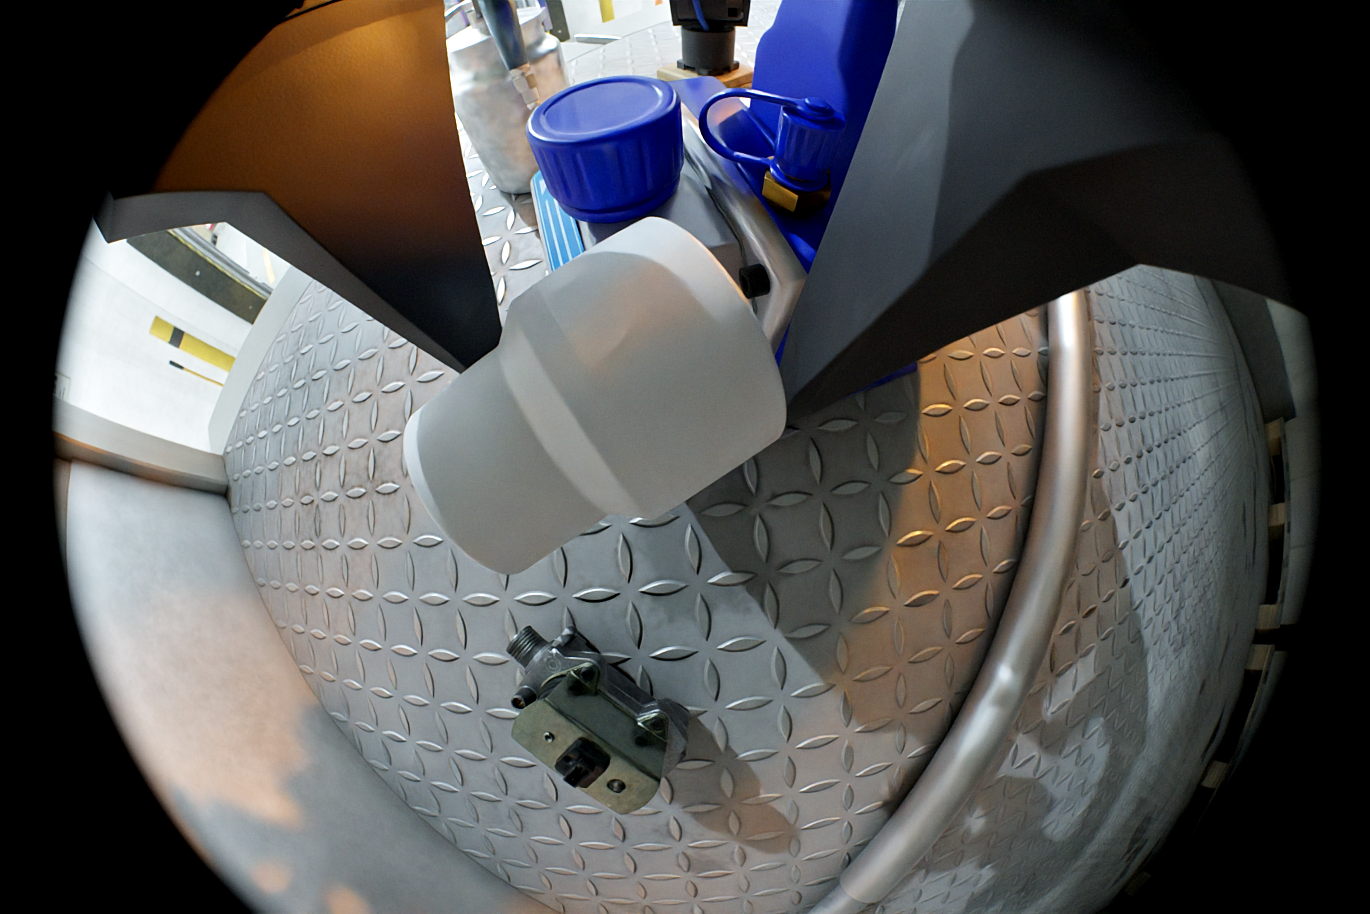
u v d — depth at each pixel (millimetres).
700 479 52
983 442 214
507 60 124
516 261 250
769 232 83
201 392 1072
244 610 160
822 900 128
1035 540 175
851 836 157
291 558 203
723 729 182
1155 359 231
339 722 172
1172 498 193
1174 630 155
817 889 143
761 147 91
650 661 192
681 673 190
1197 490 190
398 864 96
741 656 192
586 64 330
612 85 69
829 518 207
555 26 1655
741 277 89
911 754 171
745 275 86
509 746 178
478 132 192
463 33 123
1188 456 201
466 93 153
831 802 166
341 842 77
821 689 186
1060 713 162
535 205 115
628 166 71
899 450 214
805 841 158
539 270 247
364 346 241
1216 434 204
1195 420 211
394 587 200
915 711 178
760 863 154
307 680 179
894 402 221
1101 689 160
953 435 216
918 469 212
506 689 188
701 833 163
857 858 140
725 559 204
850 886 121
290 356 245
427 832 145
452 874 120
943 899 118
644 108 66
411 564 204
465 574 203
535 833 161
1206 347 243
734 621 196
